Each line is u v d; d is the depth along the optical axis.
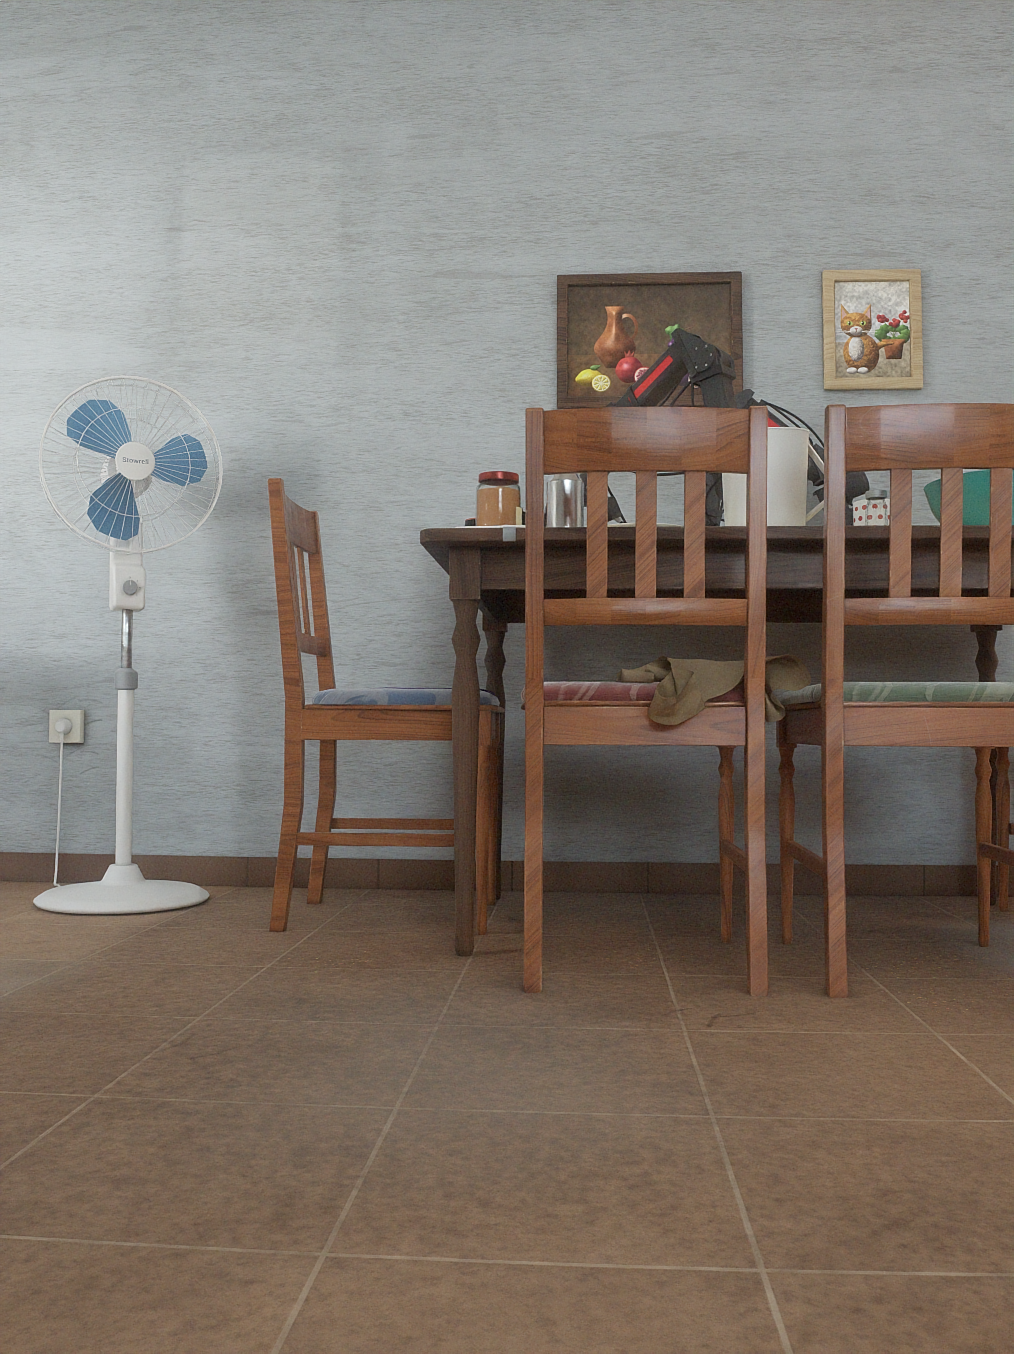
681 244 2.771
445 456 2.792
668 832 2.717
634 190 2.785
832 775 1.700
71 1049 1.370
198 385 2.846
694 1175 0.997
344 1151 1.051
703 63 2.785
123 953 1.954
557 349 2.764
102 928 2.192
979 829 2.047
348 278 2.829
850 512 2.579
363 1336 0.726
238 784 2.797
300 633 2.363
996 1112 1.155
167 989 1.692
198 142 2.872
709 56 2.785
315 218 2.841
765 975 1.677
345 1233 0.878
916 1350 0.707
